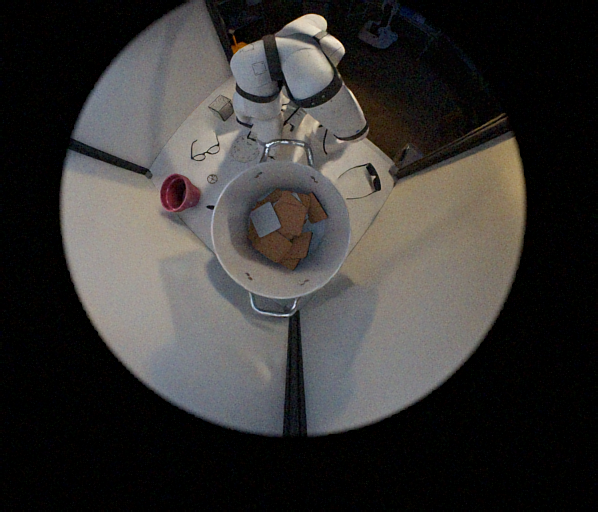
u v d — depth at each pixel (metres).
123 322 0.109
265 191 0.560
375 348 0.177
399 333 0.165
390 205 0.524
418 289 0.199
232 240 0.409
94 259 0.132
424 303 0.167
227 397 0.116
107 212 0.236
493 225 0.111
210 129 0.617
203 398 0.091
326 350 0.263
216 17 0.269
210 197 0.593
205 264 0.466
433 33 0.791
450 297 0.130
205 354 0.183
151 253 0.301
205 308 0.300
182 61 0.367
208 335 0.233
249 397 0.136
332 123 0.256
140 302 0.172
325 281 0.302
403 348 0.135
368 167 0.583
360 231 0.580
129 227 0.288
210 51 0.425
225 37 0.394
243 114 0.343
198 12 0.208
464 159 0.237
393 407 0.056
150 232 0.357
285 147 0.607
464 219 0.182
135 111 0.353
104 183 0.275
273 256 0.533
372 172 0.576
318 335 0.335
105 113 0.230
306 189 0.521
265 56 0.179
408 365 0.104
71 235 0.096
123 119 0.323
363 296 0.324
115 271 0.167
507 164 0.099
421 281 0.205
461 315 0.094
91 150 0.236
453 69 1.120
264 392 0.162
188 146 0.612
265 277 0.394
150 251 0.303
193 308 0.272
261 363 0.240
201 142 0.613
